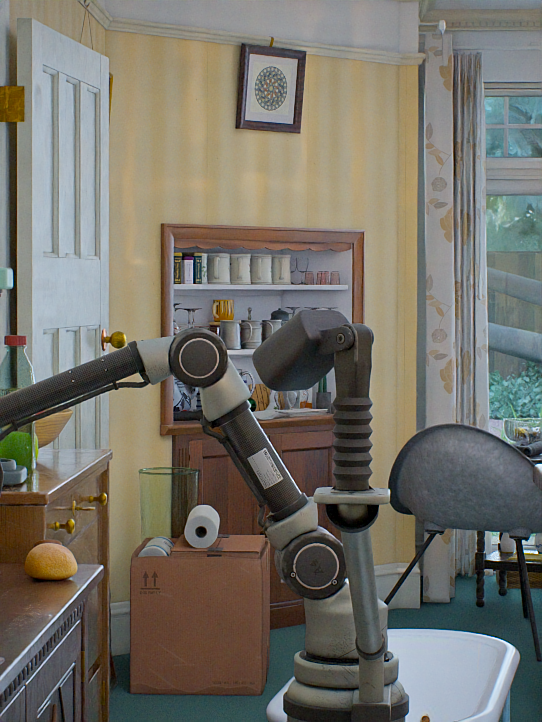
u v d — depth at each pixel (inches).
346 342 60.23
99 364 77.19
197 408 288.64
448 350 304.57
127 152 263.88
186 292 288.81
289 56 282.09
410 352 303.03
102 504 137.64
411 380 303.21
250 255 287.43
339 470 60.62
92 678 139.83
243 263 286.34
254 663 238.02
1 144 182.68
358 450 60.45
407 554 304.39
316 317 61.39
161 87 267.71
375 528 300.96
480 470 268.08
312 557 77.60
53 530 121.36
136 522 267.16
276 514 78.27
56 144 191.78
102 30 257.79
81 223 201.73
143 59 265.30
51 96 190.90
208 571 237.81
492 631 283.49
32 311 182.88
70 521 121.92
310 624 78.70
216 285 280.48
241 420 77.80
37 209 184.28
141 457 267.41
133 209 264.95
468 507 272.39
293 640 275.86
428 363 304.88
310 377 62.23
